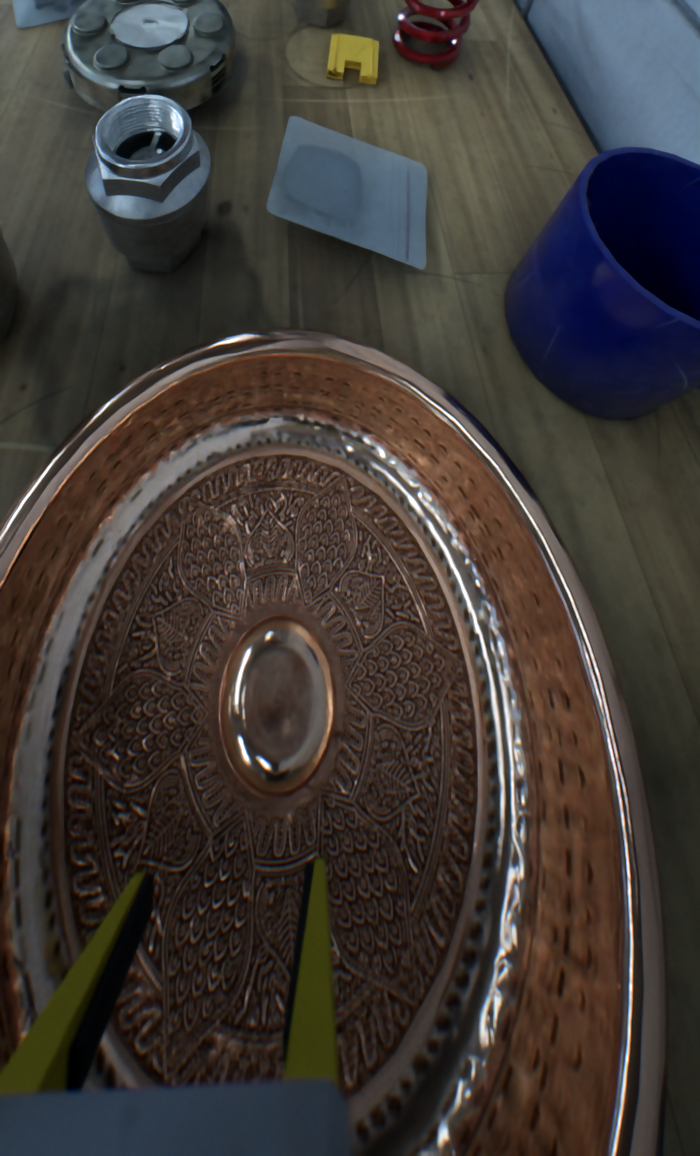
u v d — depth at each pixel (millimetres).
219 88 343
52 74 368
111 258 277
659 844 162
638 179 250
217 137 342
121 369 240
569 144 366
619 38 371
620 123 367
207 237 291
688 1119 132
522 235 311
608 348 211
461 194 328
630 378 214
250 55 401
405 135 358
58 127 335
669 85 326
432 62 401
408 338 262
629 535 215
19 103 346
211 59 329
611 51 379
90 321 254
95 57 314
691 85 309
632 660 189
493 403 245
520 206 325
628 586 204
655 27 339
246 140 342
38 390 232
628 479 229
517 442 235
